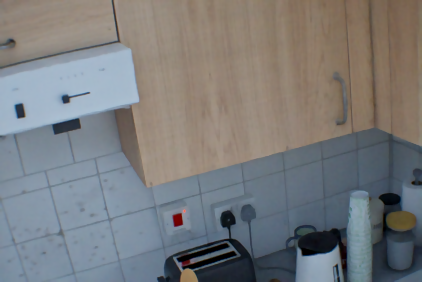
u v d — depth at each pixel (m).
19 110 0.935
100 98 0.997
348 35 1.337
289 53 1.285
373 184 1.944
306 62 1.312
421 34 1.173
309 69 1.321
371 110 1.439
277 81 1.296
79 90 0.976
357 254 1.501
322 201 1.869
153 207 1.616
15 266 1.489
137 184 1.571
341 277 1.485
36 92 0.943
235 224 1.703
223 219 1.654
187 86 1.208
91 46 1.093
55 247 1.524
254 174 1.722
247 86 1.268
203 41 1.190
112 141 1.500
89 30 1.080
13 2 0.997
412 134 1.305
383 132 1.888
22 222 1.460
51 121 0.972
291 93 1.322
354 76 1.382
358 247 1.488
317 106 1.364
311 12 1.275
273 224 1.814
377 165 1.924
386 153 1.924
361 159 1.883
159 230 1.647
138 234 1.622
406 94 1.288
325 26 1.302
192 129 1.245
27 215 1.460
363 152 1.878
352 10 1.319
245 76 1.258
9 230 1.450
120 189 1.554
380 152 1.911
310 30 1.289
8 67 1.015
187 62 1.190
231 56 1.228
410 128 1.307
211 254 1.531
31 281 1.524
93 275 1.602
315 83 1.341
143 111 1.184
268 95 1.298
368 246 1.496
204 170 1.291
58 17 1.045
